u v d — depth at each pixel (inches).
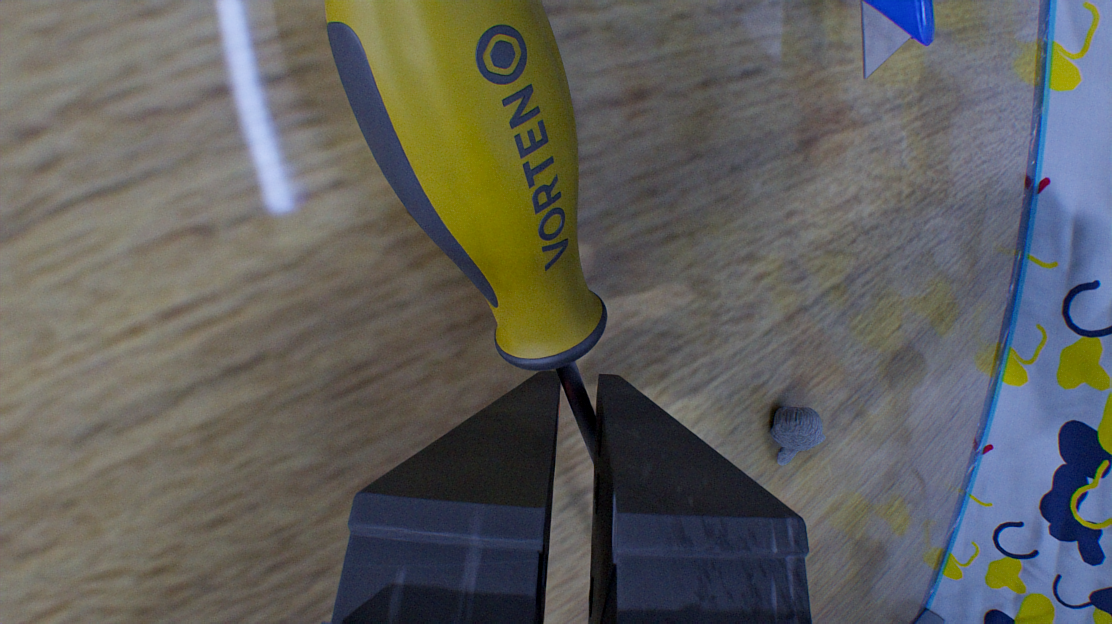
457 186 4.69
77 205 4.15
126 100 4.14
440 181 4.66
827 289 10.61
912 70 10.36
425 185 4.69
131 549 5.14
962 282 14.76
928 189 12.00
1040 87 15.35
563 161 4.95
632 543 3.45
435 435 6.83
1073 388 17.99
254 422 5.58
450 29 4.07
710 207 8.22
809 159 9.20
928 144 11.48
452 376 6.72
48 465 4.50
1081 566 19.29
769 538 3.47
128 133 4.23
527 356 5.92
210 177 4.73
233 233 4.98
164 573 5.41
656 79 7.05
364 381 6.13
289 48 4.76
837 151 9.58
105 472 4.83
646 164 7.36
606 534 4.27
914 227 12.06
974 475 22.23
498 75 4.31
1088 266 16.41
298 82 4.90
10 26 3.46
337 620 3.18
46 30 3.61
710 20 7.23
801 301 10.21
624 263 7.64
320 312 5.66
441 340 6.51
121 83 4.07
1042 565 20.66
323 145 5.20
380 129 4.51
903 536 18.63
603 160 6.98
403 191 4.88
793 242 9.57
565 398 7.77
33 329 4.18
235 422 5.47
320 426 6.00
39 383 4.30
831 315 10.96
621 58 6.68
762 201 8.82
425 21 4.01
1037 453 19.75
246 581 5.98
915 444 16.18
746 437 10.51
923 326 13.87
